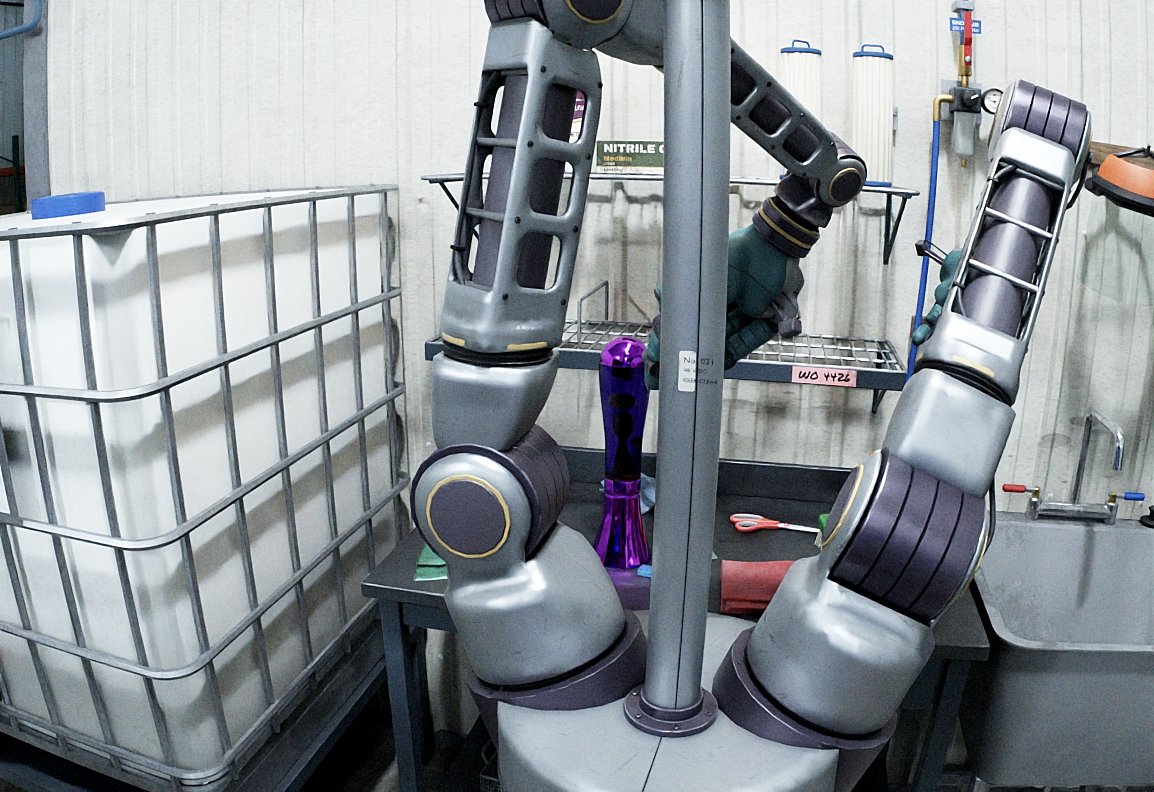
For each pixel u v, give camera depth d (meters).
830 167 0.970
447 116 1.941
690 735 0.760
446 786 1.949
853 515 0.709
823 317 1.857
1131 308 1.649
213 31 2.021
